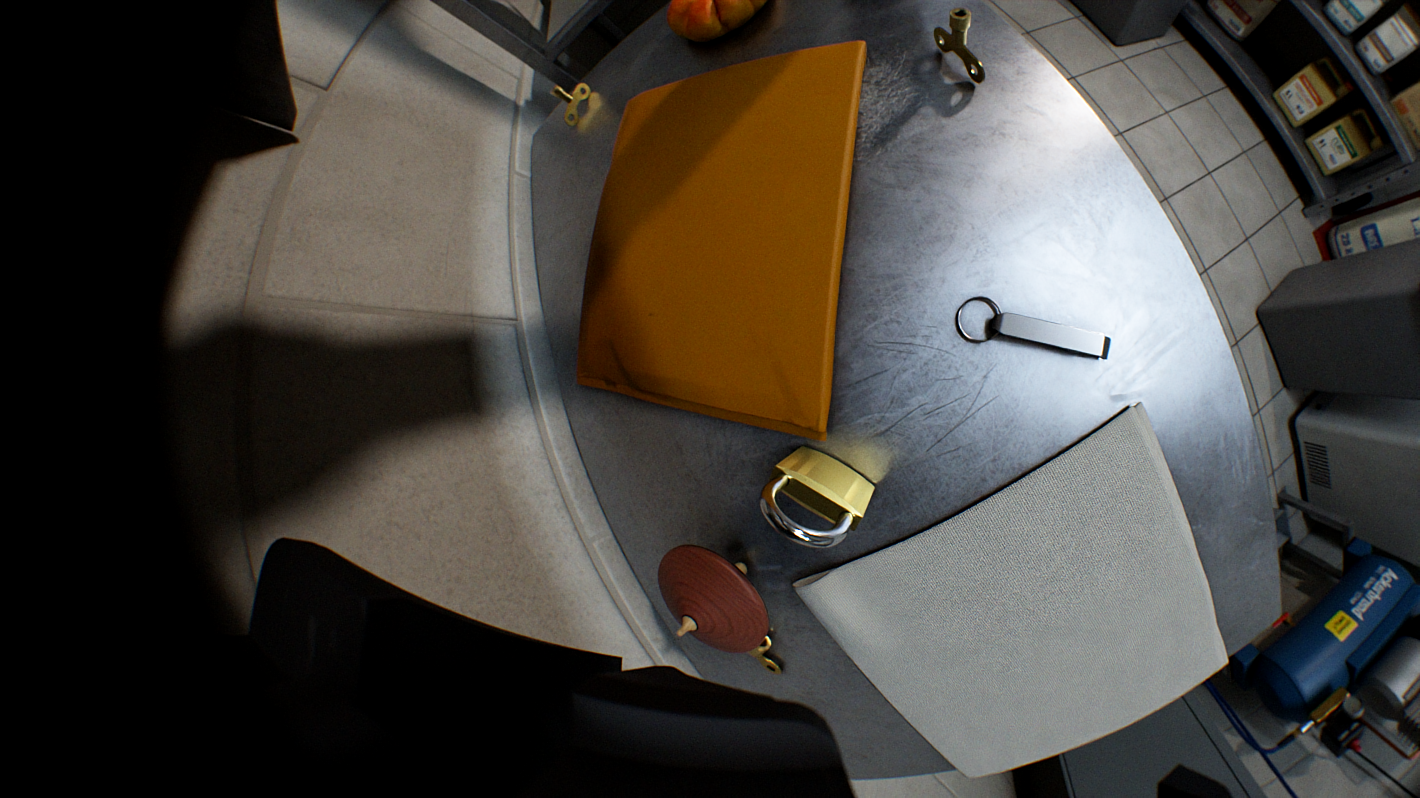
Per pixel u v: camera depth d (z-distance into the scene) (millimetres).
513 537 149
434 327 148
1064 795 431
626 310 208
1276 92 616
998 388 171
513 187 261
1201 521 138
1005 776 473
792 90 193
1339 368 483
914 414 179
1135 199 159
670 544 208
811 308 180
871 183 191
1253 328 787
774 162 191
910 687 165
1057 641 149
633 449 217
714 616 135
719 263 194
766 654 189
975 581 164
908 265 184
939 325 179
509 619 113
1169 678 125
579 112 264
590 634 157
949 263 180
